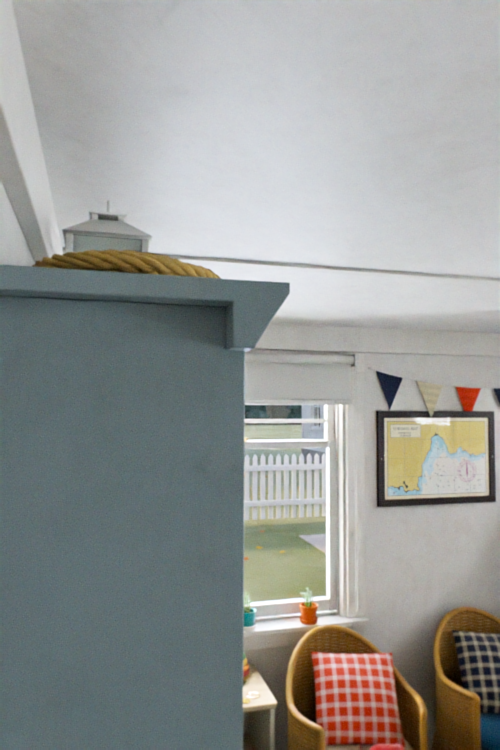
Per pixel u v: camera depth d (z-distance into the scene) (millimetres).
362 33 610
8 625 467
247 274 1727
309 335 2793
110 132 834
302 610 2707
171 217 1208
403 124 806
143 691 492
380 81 700
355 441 2839
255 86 712
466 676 2694
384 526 2875
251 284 509
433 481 2944
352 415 2842
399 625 2868
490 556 3021
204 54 648
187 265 617
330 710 2404
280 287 516
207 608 509
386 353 2927
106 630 486
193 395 516
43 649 473
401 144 868
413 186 1033
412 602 2892
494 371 3086
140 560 497
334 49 638
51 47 636
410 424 2927
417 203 1119
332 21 592
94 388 494
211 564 512
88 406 492
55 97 740
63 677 476
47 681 473
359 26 599
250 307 508
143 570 497
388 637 2849
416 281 1813
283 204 1128
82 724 478
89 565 486
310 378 2776
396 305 2243
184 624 503
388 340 2900
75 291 470
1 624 466
